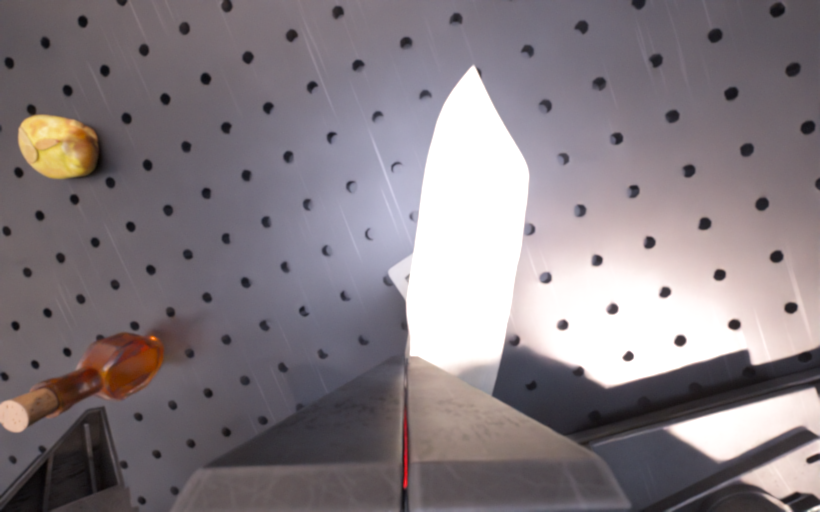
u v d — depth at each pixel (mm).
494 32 259
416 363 103
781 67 244
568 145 265
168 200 305
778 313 266
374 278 296
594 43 254
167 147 299
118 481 204
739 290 267
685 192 261
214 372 325
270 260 303
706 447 250
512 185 235
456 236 176
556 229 275
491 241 217
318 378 315
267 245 302
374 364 307
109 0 286
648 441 254
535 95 263
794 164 251
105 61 294
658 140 258
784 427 243
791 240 258
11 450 363
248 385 323
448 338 176
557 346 288
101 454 219
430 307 150
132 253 316
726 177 257
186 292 316
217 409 330
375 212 288
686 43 248
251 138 290
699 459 252
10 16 297
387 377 81
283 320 310
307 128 284
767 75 245
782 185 254
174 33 284
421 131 275
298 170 290
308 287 303
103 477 211
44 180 315
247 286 315
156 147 300
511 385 297
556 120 264
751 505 228
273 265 304
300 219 295
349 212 290
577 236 274
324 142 284
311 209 305
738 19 242
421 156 278
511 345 292
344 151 283
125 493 202
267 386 321
